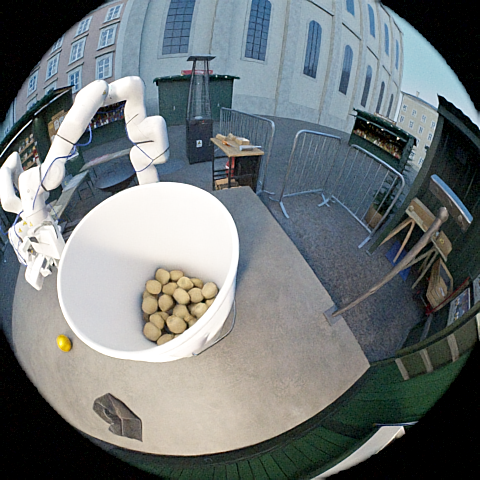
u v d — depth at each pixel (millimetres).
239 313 470
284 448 250
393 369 443
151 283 388
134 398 202
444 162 849
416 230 1673
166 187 294
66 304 103
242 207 848
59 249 195
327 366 336
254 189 1805
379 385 409
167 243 401
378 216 1980
